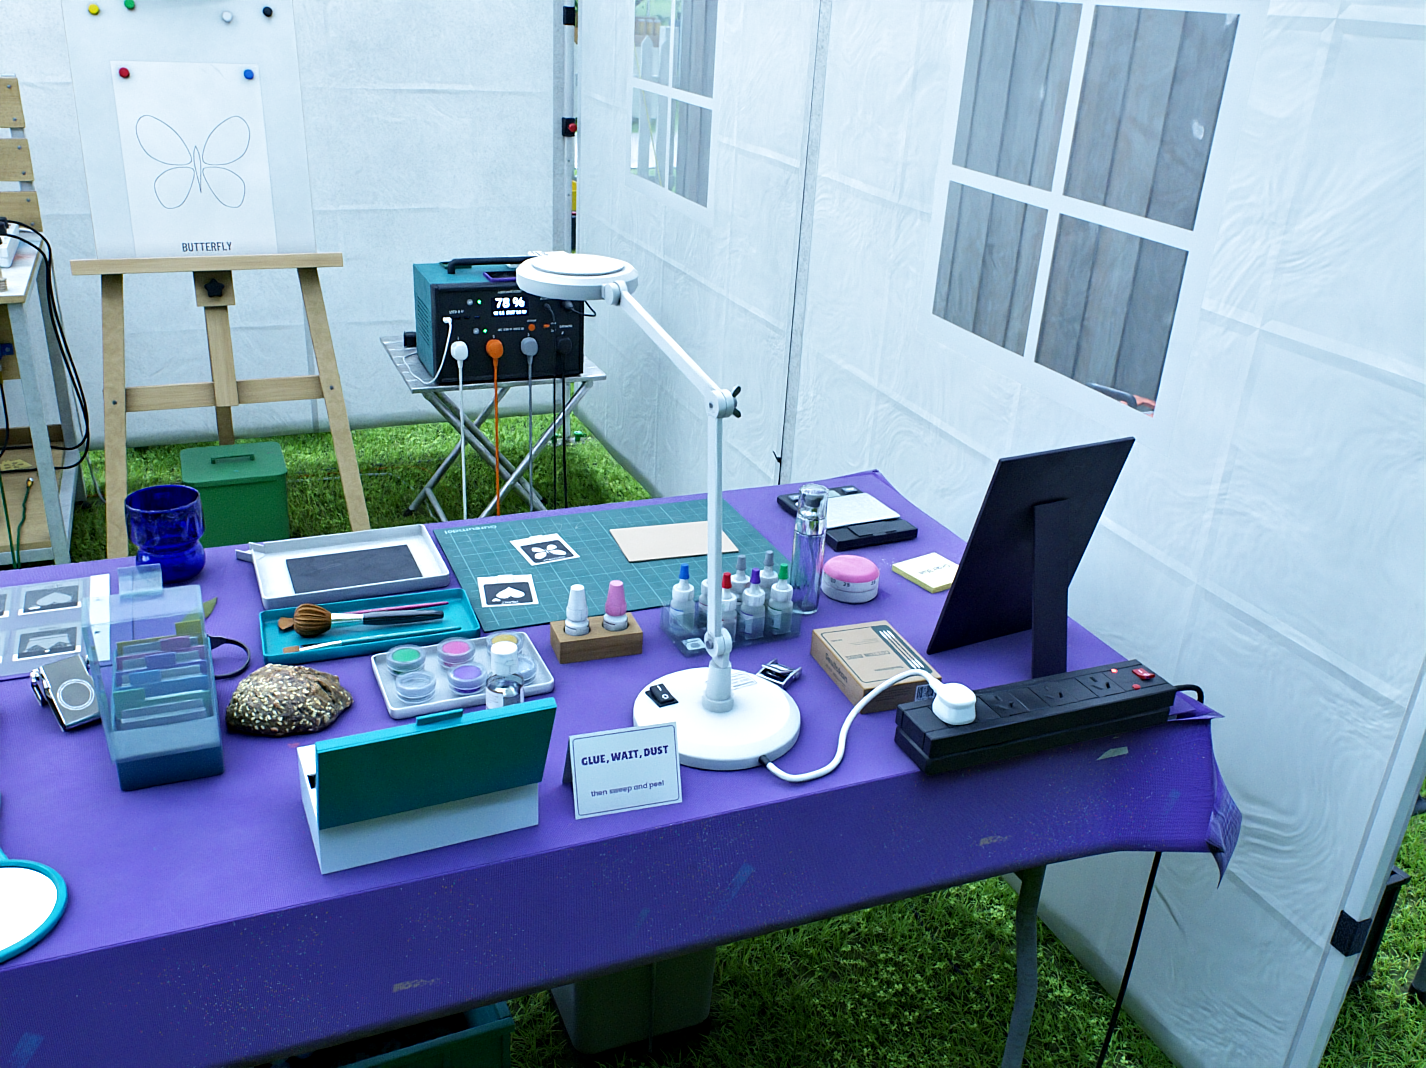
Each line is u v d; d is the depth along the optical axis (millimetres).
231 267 2726
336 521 3343
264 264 2751
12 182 3186
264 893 992
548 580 1517
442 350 2867
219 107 2696
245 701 1187
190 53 2651
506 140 3626
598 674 1327
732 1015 1863
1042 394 1801
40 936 928
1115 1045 1825
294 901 985
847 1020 1855
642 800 1118
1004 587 1389
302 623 1344
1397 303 1258
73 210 3266
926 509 2125
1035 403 1818
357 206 3540
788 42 2397
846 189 2252
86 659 1214
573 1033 1743
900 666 1316
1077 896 1862
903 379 2149
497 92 3561
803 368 2492
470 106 3548
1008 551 1348
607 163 3449
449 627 1382
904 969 1975
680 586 1392
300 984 1014
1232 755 1538
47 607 1389
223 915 967
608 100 3381
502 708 972
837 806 1173
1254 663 1489
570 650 1339
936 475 2083
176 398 2831
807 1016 1857
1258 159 1397
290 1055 1039
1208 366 1500
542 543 1611
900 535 1680
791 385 2548
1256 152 1398
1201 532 1543
